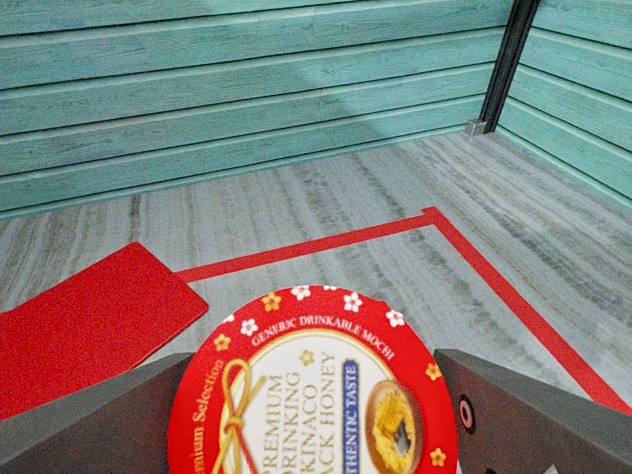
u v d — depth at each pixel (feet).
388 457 0.262
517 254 1.507
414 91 2.107
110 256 1.589
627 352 1.148
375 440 0.265
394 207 1.801
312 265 1.511
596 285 1.362
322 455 0.260
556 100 1.915
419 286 1.396
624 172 1.669
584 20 1.687
